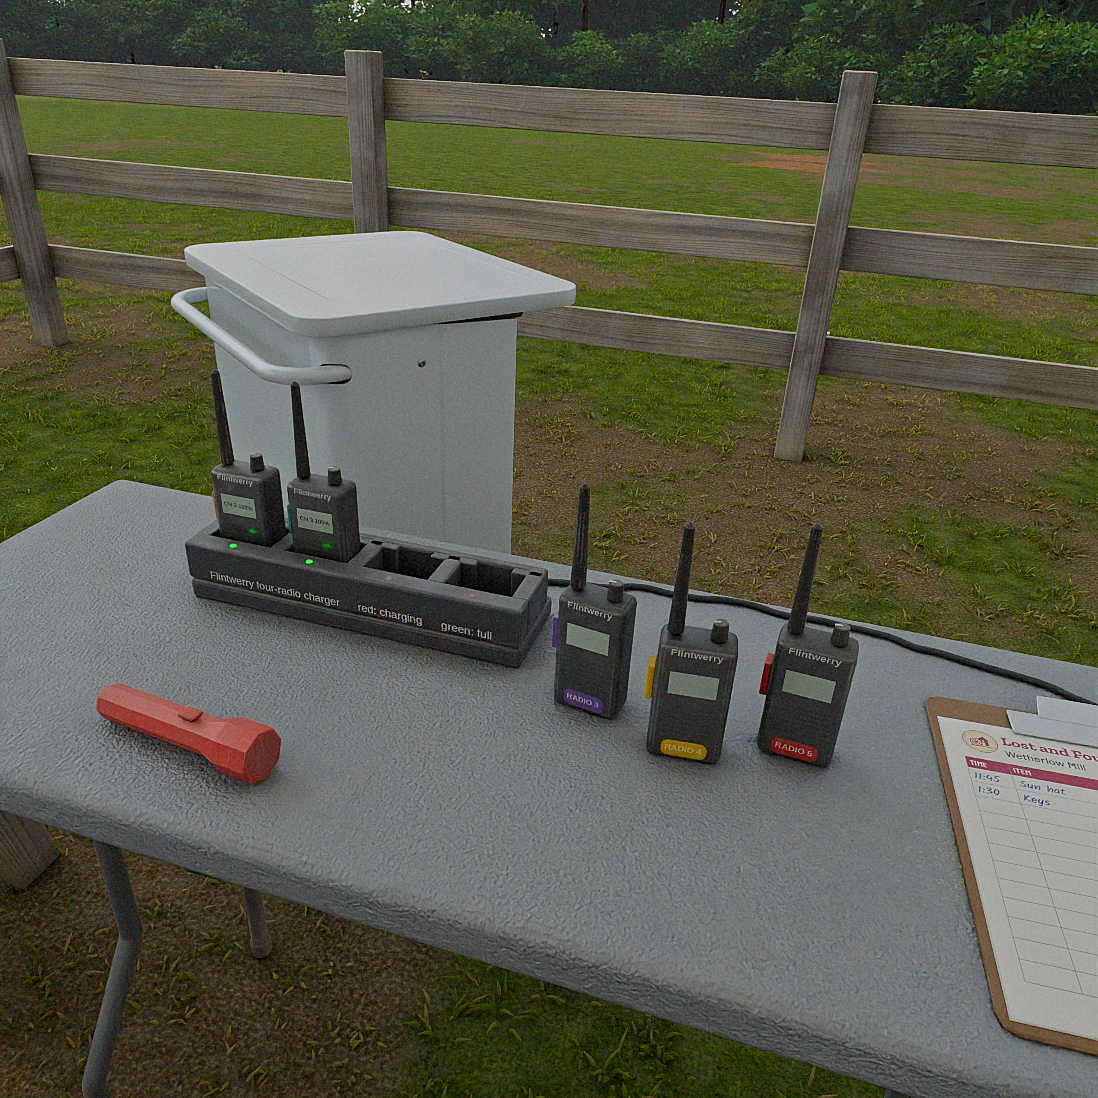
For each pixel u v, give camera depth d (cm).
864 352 302.6
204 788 64.2
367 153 313.1
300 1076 119.0
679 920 56.0
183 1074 118.5
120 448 300.3
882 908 57.5
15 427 312.4
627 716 73.4
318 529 81.1
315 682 75.5
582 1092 118.7
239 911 141.3
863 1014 50.9
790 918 56.5
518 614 75.5
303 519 81.1
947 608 232.4
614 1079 120.5
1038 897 58.2
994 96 4501.7
